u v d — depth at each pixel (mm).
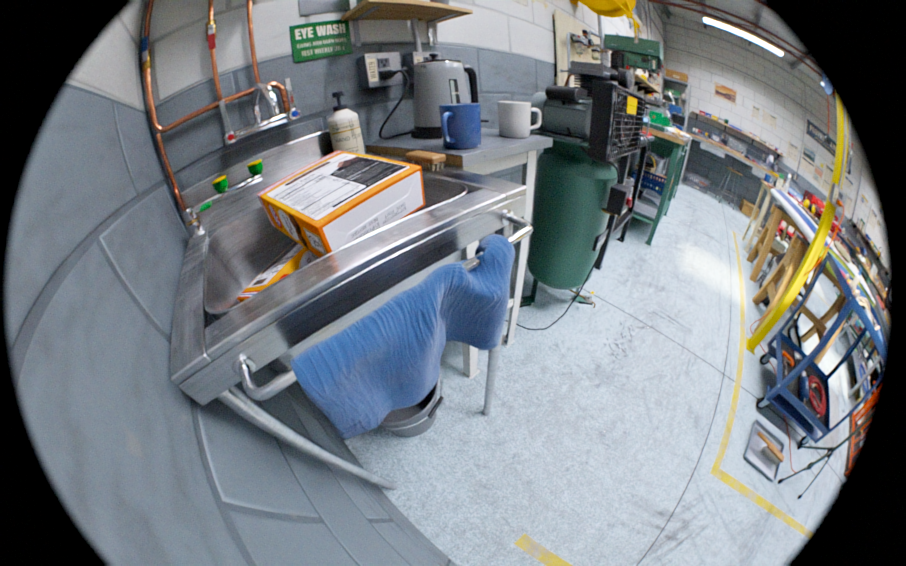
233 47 278
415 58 553
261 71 372
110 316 105
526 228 326
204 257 305
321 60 449
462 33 613
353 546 248
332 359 203
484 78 788
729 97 1648
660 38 1721
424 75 498
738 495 408
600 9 636
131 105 143
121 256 144
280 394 560
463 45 651
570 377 1029
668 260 1570
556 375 1045
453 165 515
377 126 671
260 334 203
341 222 258
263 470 233
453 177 405
